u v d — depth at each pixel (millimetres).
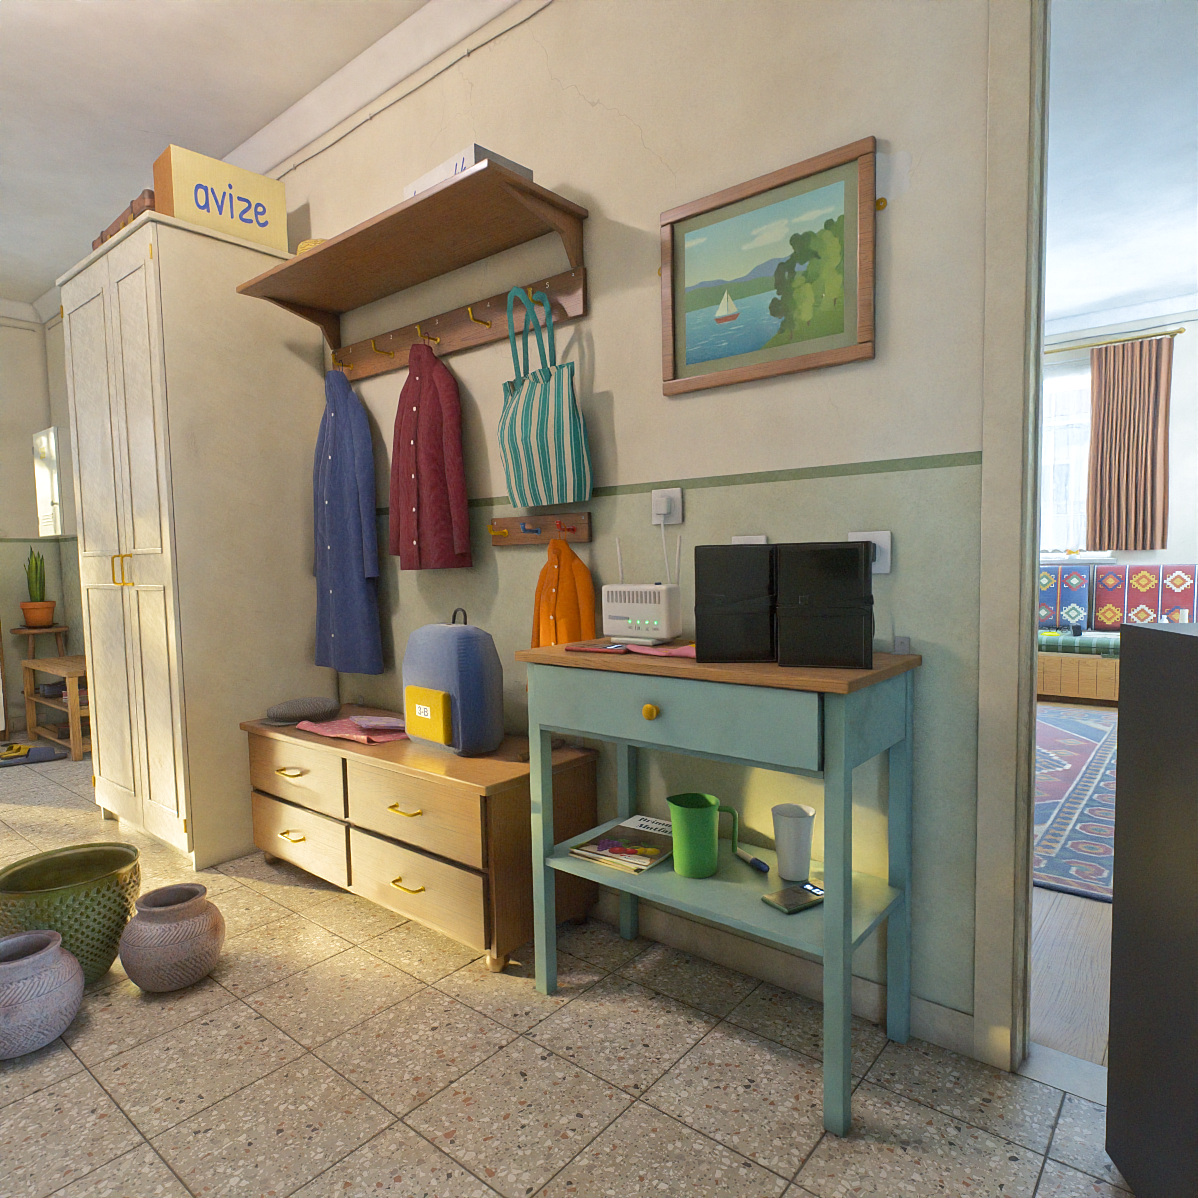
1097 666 4686
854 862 1608
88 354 2693
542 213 1840
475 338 2205
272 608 2622
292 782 2301
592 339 1960
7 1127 1347
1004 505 1376
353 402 2513
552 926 1725
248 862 2521
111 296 2526
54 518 4198
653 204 1815
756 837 1753
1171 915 1046
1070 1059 1468
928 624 1481
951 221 1407
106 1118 1364
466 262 2213
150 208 2498
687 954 1885
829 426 1579
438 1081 1444
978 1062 1467
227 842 2527
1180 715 1021
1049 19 1346
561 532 2046
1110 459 5094
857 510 1554
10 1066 1511
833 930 1268
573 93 1946
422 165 2335
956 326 1413
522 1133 1309
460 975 1810
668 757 1896
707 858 1568
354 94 2485
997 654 1400
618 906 2024
